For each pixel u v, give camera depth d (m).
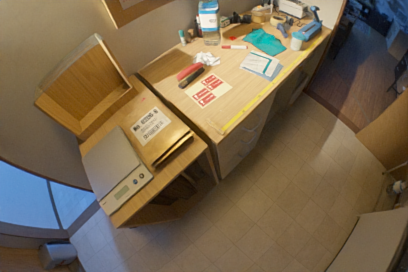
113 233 1.123
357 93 1.479
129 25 0.556
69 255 0.899
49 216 1.063
